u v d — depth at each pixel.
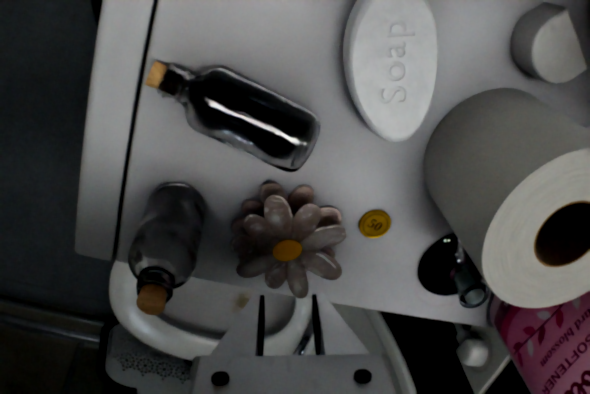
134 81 0.274
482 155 0.249
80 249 0.331
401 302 0.381
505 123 0.252
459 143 0.273
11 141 1.156
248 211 0.321
